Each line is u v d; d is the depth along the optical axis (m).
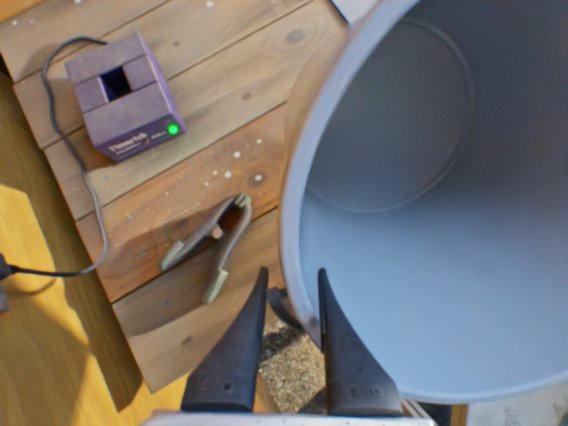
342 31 0.261
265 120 0.546
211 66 0.574
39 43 0.607
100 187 0.539
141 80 0.495
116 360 0.535
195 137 0.548
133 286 0.501
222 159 0.536
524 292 0.286
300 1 0.591
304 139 0.143
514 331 0.267
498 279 0.305
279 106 0.557
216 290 0.474
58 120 0.570
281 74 0.563
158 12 0.605
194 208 0.521
